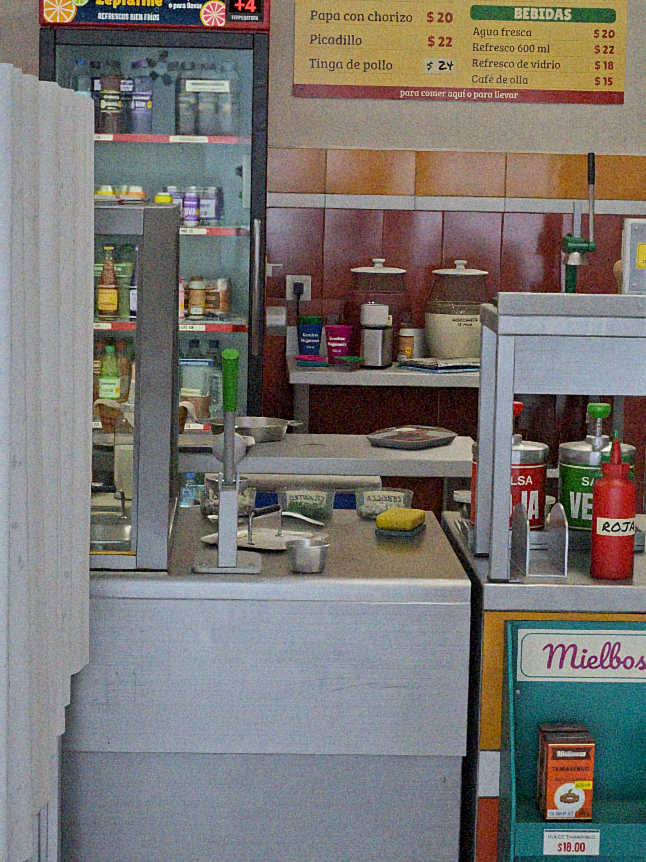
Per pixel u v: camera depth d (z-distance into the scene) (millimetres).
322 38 7362
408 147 7423
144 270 3186
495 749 3153
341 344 7125
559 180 7448
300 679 3098
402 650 3098
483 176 7437
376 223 7444
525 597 3096
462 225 7455
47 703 2151
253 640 3089
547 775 3024
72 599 2670
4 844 1869
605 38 7396
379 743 3114
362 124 7408
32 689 2088
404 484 7556
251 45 6666
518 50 7390
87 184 2781
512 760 3023
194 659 3089
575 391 3306
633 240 3061
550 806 3029
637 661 3130
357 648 3096
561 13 7380
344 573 3147
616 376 3305
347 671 3099
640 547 3383
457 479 5213
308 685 3100
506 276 7481
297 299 7413
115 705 3093
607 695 3135
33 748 2096
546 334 3062
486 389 3272
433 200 7440
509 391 3071
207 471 4822
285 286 7458
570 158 7440
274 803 3141
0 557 1831
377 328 7028
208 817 3140
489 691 3133
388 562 3241
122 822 3137
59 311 2356
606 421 7555
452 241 7460
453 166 7429
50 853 2920
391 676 3102
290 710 3103
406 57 7380
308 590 3096
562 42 7392
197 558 3195
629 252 3064
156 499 3144
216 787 3135
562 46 7394
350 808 3146
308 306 7469
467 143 7429
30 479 2062
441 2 7361
